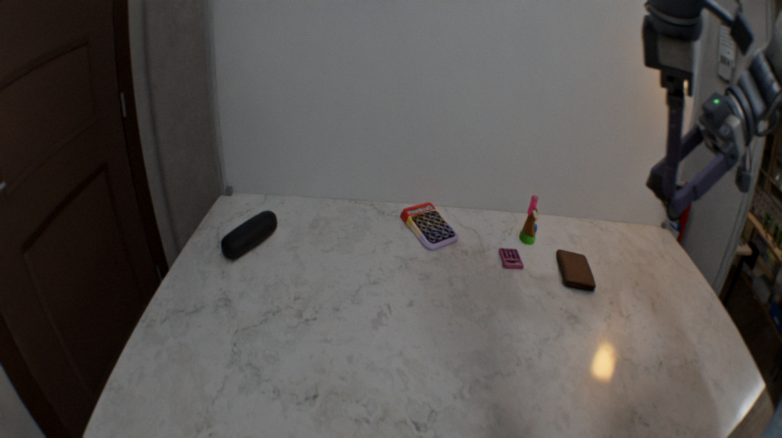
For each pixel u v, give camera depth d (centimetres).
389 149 82.7
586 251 75.6
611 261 72.3
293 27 70.1
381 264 68.7
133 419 33.9
